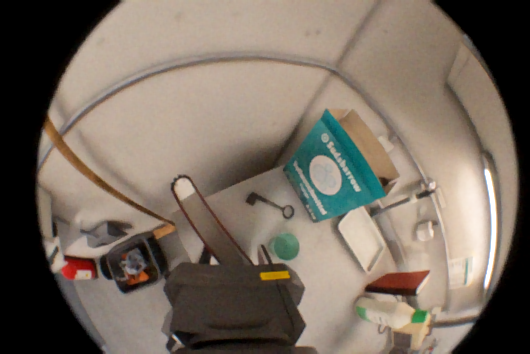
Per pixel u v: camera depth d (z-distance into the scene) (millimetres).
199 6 90
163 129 308
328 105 530
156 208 624
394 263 478
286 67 347
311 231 422
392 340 275
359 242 457
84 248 278
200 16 113
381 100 348
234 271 100
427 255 338
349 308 346
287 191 450
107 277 446
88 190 201
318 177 349
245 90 364
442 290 236
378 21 174
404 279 310
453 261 216
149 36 88
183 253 961
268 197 423
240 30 185
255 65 298
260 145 717
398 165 391
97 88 77
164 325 515
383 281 374
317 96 550
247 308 69
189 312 54
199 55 189
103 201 292
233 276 94
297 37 252
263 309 70
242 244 349
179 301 59
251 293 82
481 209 120
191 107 312
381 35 207
